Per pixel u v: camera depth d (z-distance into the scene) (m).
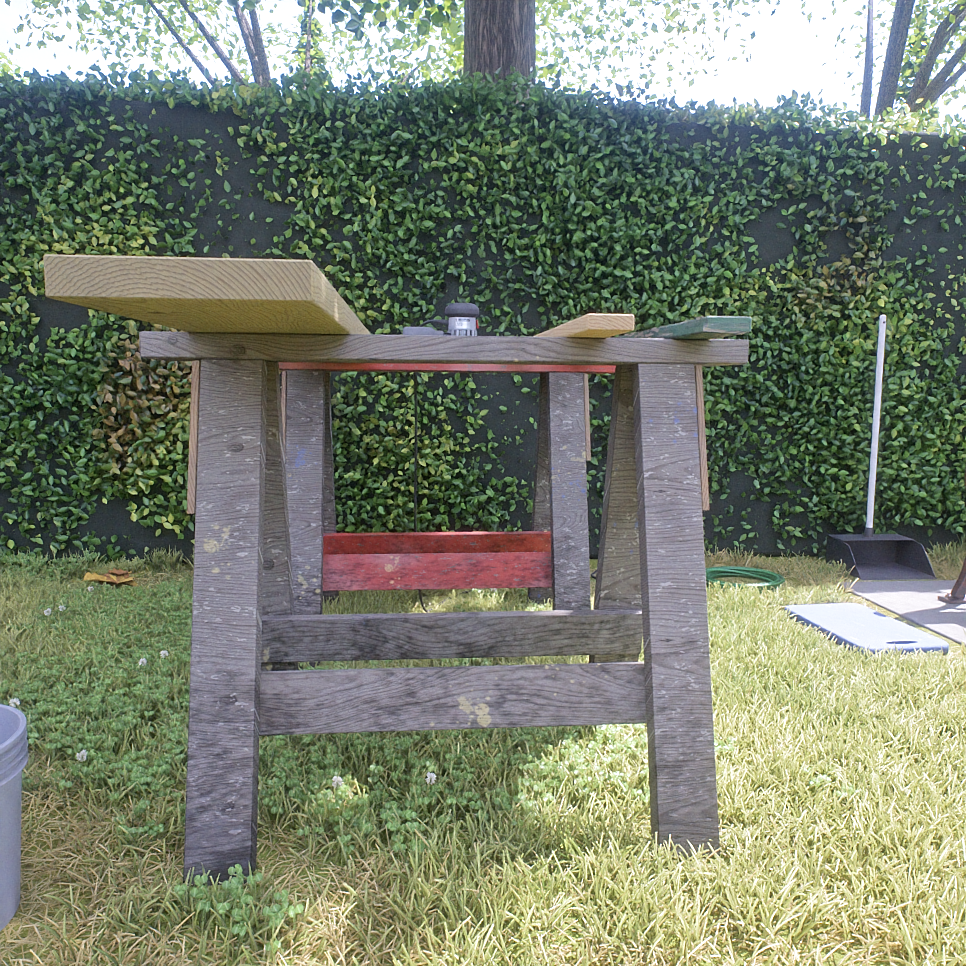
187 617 2.152
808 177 2.906
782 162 2.934
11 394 2.751
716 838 1.118
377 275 2.850
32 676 1.696
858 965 0.917
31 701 1.612
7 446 2.803
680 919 0.913
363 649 1.434
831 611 2.276
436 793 1.205
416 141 2.802
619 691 1.174
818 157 2.935
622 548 1.427
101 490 2.845
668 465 1.187
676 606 1.159
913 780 1.241
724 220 2.940
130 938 0.922
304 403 1.929
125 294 0.705
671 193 2.838
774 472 3.073
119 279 0.703
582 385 1.999
